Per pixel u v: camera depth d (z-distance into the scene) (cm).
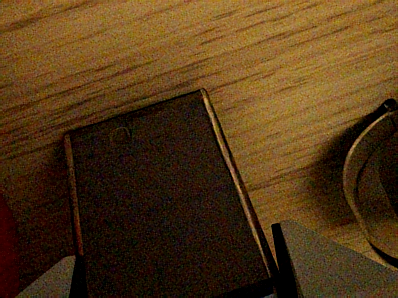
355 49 33.4
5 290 29.2
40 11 31.6
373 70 33.8
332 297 19.7
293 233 25.4
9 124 32.7
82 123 33.0
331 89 33.8
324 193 35.1
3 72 32.1
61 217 34.1
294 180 34.8
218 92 33.3
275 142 34.2
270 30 32.8
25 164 33.3
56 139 33.1
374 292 19.6
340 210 35.4
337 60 33.5
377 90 34.0
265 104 33.7
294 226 26.0
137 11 32.0
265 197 34.8
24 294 24.3
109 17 32.0
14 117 32.7
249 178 34.5
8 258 30.9
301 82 33.6
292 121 34.0
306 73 33.5
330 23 33.0
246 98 33.5
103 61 32.4
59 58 32.2
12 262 31.1
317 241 24.5
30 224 34.0
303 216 35.3
